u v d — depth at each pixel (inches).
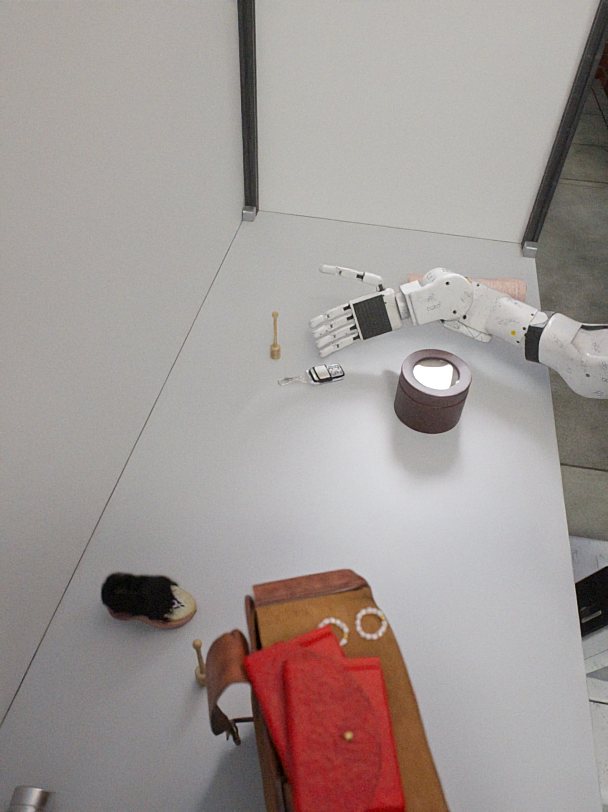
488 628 34.62
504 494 40.83
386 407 45.75
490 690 32.36
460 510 39.86
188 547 37.37
